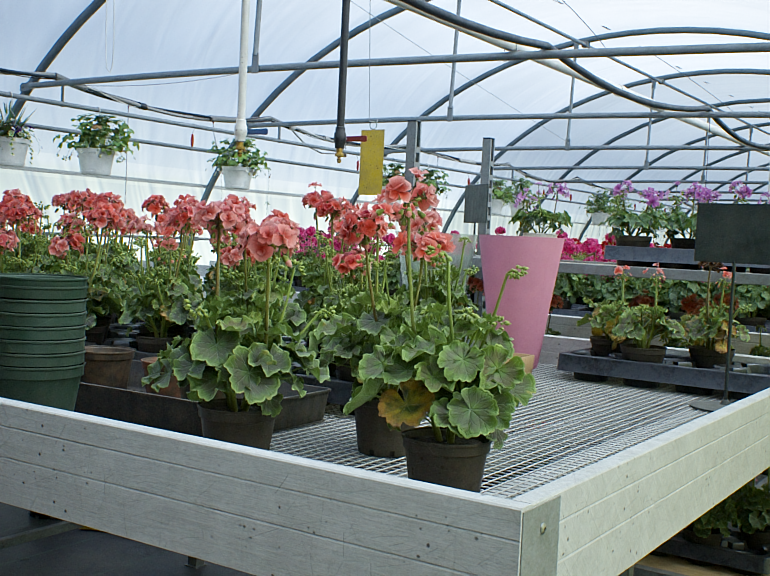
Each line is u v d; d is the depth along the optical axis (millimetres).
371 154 3551
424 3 3756
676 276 2823
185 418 1654
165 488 1263
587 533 1150
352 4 7706
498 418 1174
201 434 1640
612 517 1217
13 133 6246
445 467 1221
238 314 1386
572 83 9458
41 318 1540
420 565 1060
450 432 1254
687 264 3003
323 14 7749
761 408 1844
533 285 2689
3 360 1542
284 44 8024
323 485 1128
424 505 1056
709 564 2973
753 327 3874
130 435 1295
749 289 3874
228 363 1297
